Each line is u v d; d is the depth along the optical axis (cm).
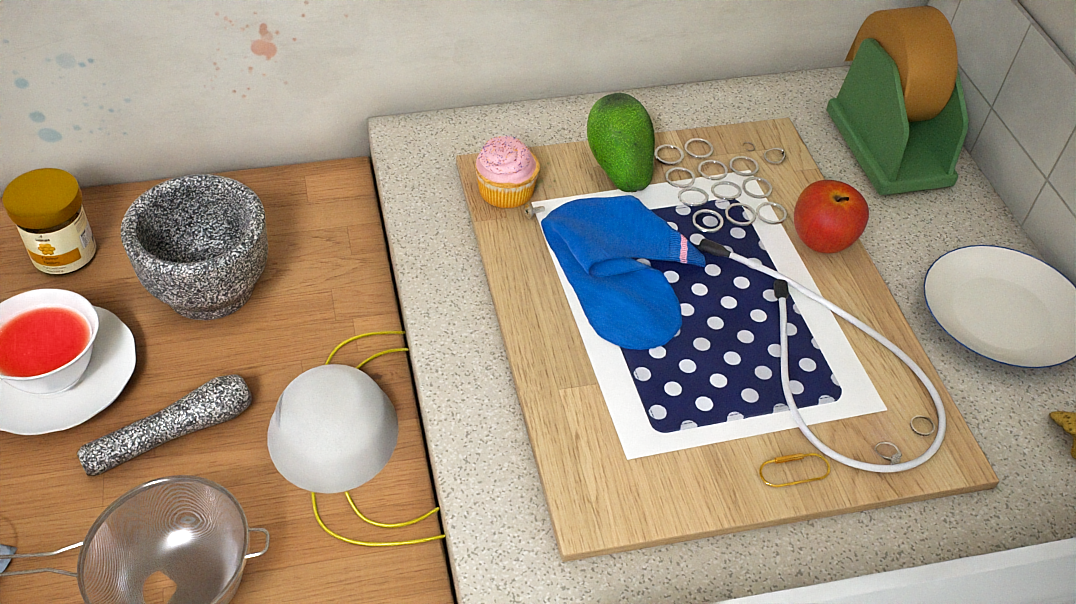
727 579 82.3
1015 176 107.4
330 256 109.8
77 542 88.6
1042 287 101.3
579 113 117.3
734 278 100.1
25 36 101.3
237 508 83.5
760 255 102.0
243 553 81.1
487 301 99.7
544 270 100.7
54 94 106.6
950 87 105.5
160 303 105.2
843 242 99.3
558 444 88.4
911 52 103.7
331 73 111.1
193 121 112.2
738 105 118.8
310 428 90.6
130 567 87.3
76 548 88.3
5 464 93.2
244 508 91.0
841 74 122.8
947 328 96.9
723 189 108.3
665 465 87.3
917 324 99.2
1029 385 94.9
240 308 105.1
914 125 113.9
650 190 107.9
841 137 115.8
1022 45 103.7
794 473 87.1
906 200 109.7
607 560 83.1
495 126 115.6
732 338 95.5
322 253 110.0
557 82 117.7
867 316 98.0
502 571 82.3
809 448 88.7
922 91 105.2
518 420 91.3
